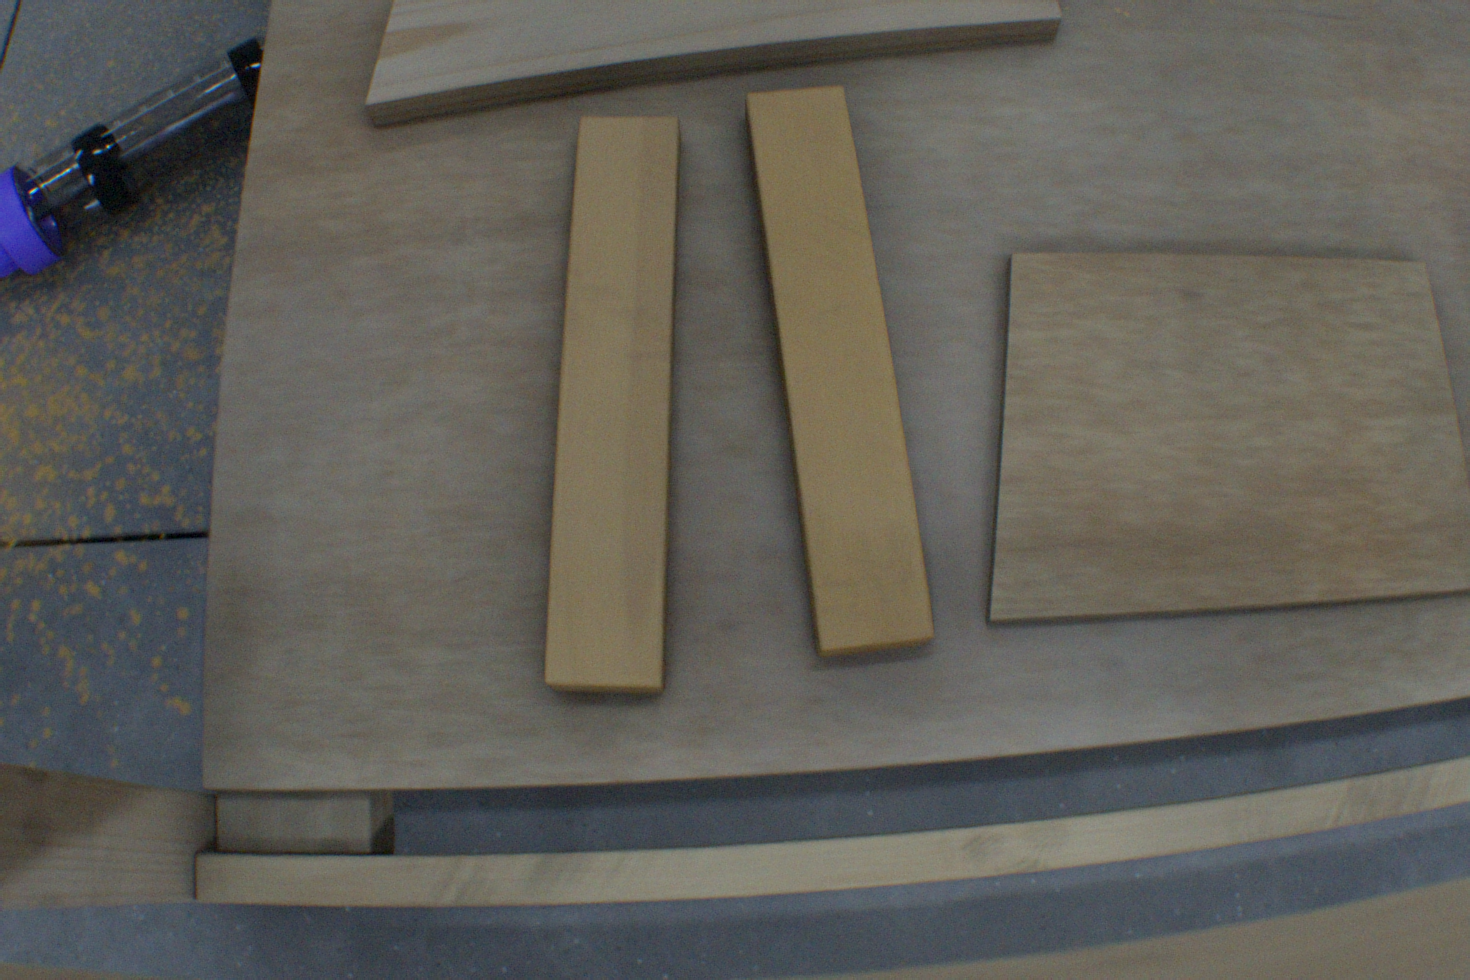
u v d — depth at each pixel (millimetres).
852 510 464
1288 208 527
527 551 480
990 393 499
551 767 455
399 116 536
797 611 473
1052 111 540
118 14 784
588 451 471
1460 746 627
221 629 471
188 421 689
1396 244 522
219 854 435
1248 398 489
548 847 619
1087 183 529
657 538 461
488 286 514
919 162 532
